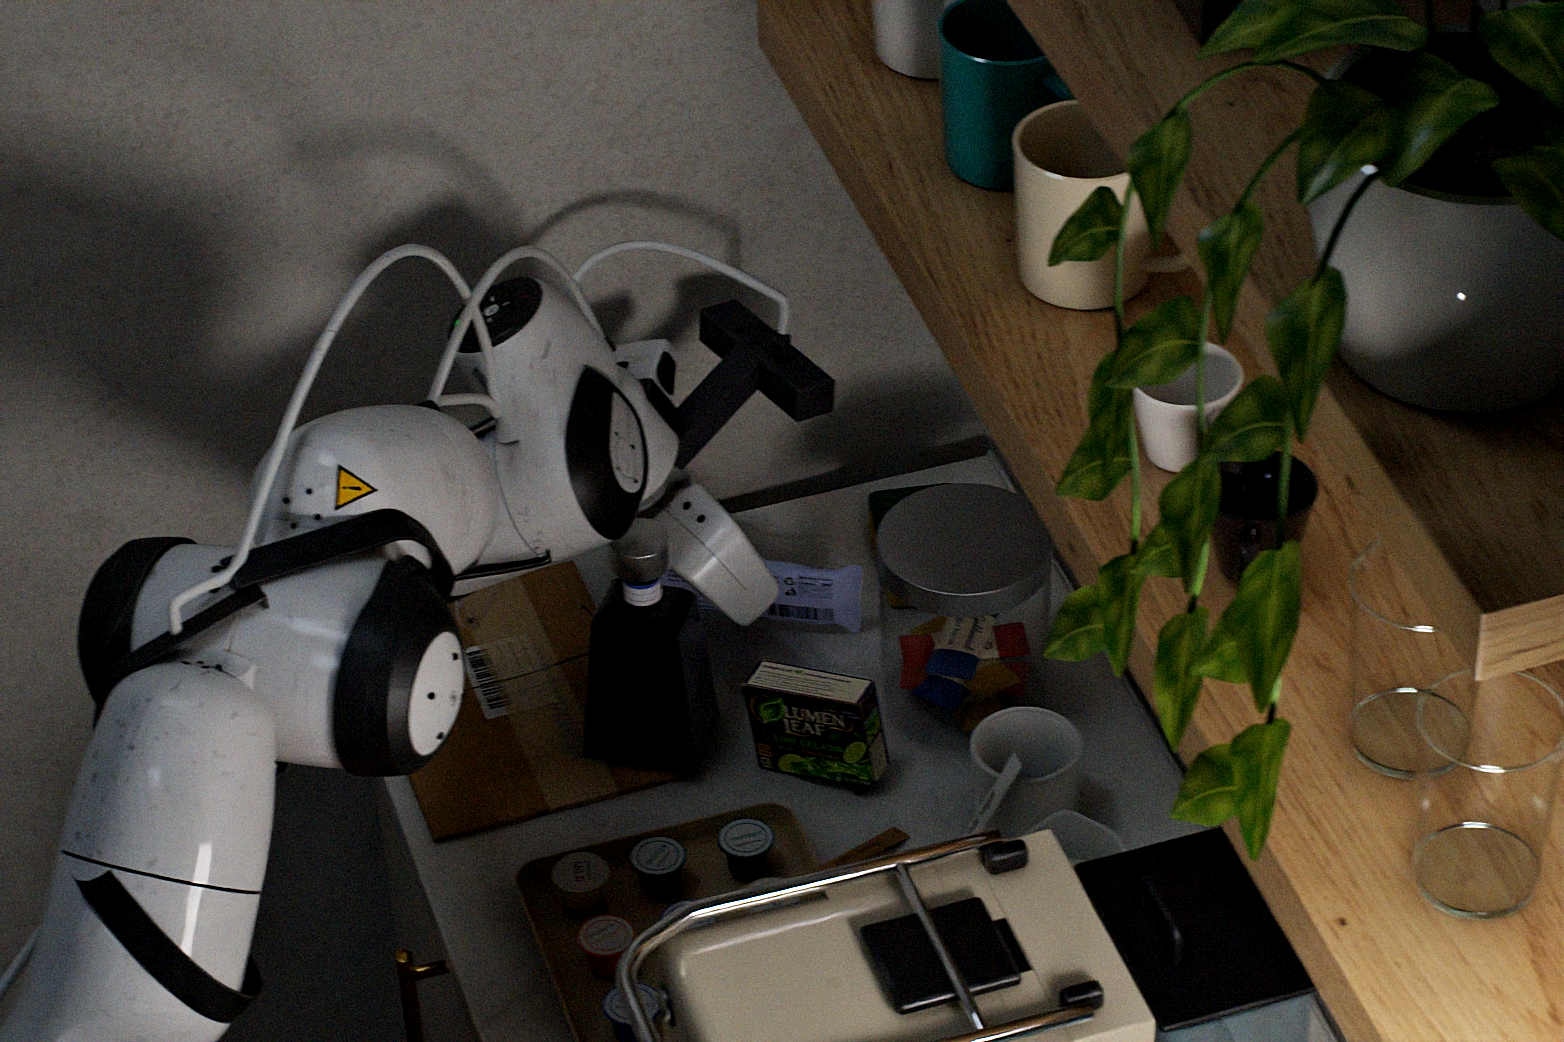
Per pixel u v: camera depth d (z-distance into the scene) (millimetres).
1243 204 1663
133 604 2183
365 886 3077
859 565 2856
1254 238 1648
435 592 2199
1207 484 1715
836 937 2229
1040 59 2310
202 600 2176
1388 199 1644
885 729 2725
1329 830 1952
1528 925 1897
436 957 2828
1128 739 2709
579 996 2541
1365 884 1923
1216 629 1726
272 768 2128
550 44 2660
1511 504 1669
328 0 2585
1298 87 1910
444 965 2687
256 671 2159
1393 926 1900
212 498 2803
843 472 2970
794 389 2669
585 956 2567
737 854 2592
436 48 2633
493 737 2725
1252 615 1653
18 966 2183
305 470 2222
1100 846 2533
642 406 2641
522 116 2688
